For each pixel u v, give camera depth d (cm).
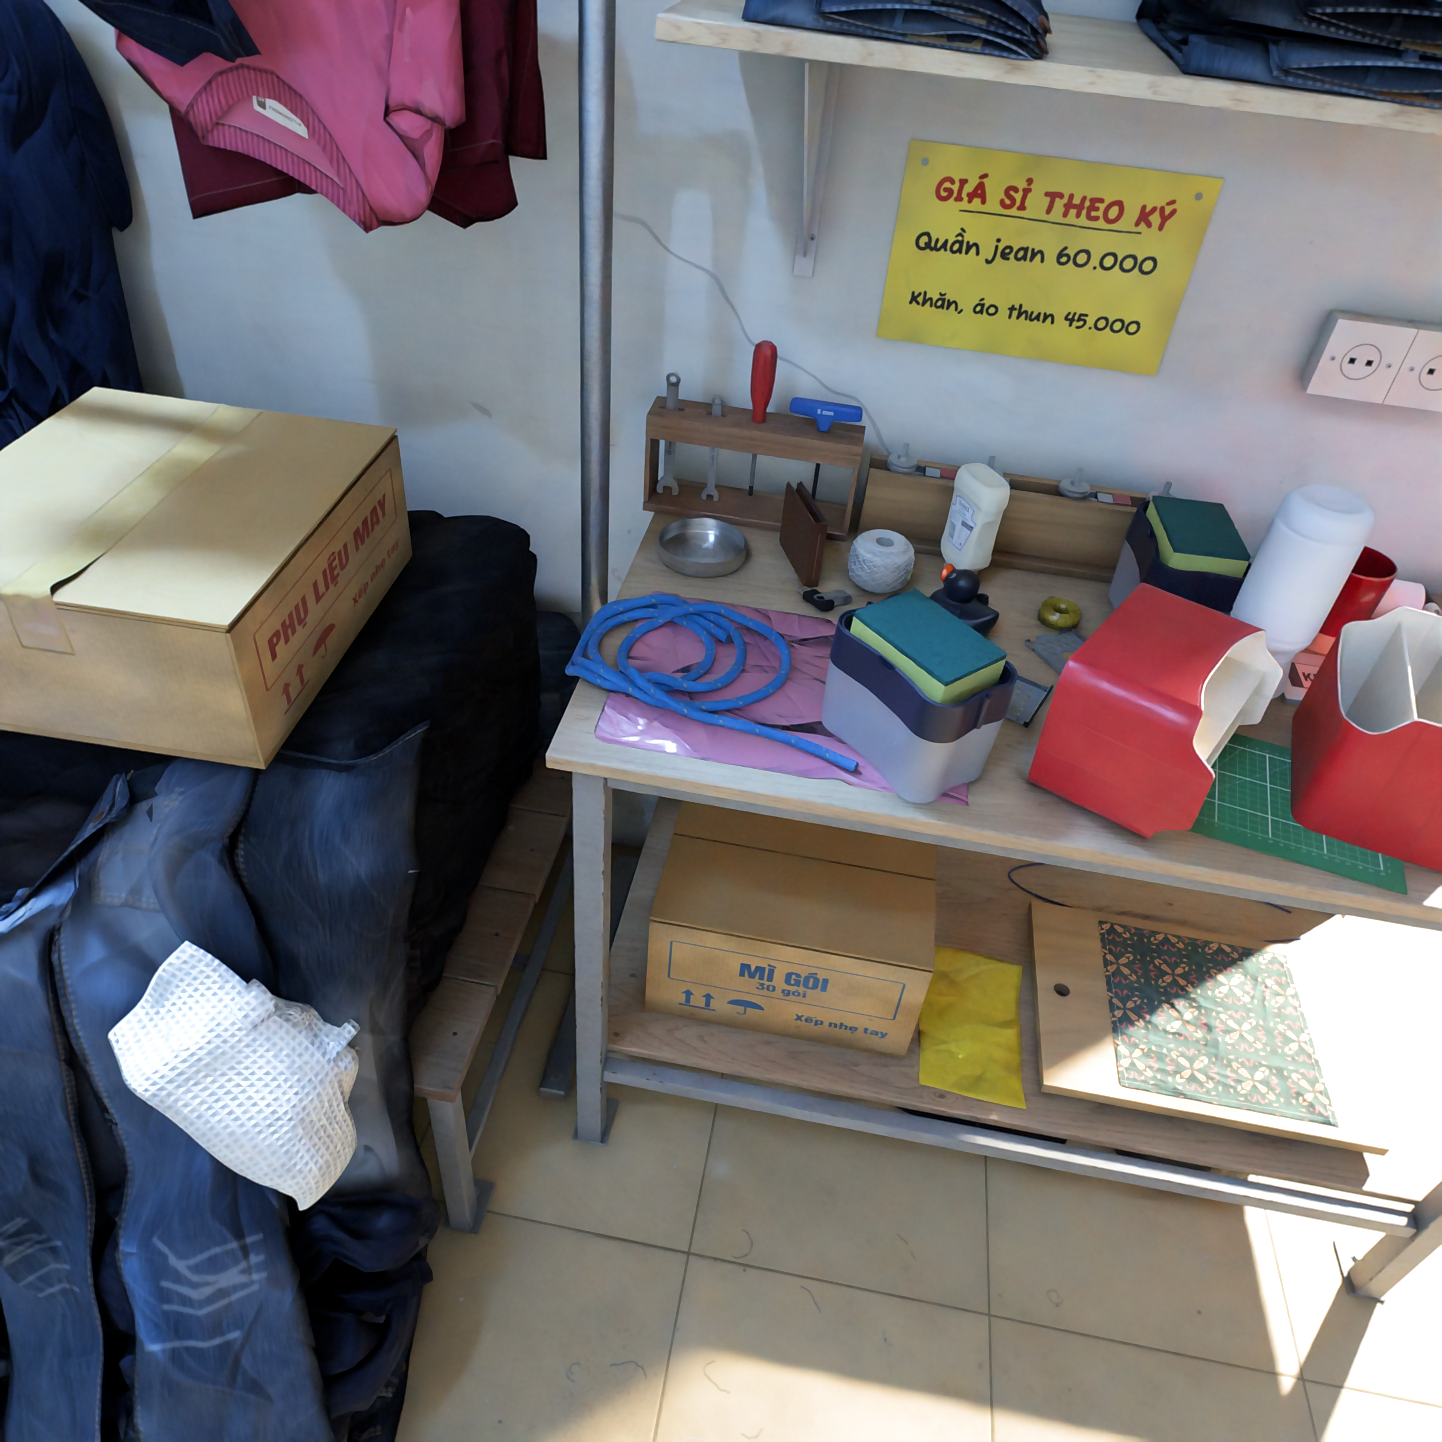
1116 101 113.9
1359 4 79.0
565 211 130.0
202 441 110.2
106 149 129.0
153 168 134.8
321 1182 100.2
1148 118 114.4
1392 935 197.4
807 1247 145.4
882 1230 148.0
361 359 146.5
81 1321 107.7
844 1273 143.2
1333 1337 142.1
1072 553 137.3
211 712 93.6
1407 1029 181.4
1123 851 100.4
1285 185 116.2
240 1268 100.8
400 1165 117.4
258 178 101.4
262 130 96.9
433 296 139.3
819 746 106.5
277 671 96.8
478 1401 128.3
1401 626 108.3
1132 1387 135.4
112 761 102.7
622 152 124.8
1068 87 85.1
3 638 91.2
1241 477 137.0
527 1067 162.6
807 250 128.0
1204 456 136.1
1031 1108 141.9
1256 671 105.6
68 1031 95.0
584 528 122.7
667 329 137.0
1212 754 103.2
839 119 119.1
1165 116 114.0
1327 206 116.8
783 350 136.3
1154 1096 140.9
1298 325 124.7
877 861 146.3
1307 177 115.4
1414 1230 135.3
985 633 124.0
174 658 90.1
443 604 120.6
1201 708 92.2
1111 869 104.7
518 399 146.4
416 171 96.3
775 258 129.4
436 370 145.7
